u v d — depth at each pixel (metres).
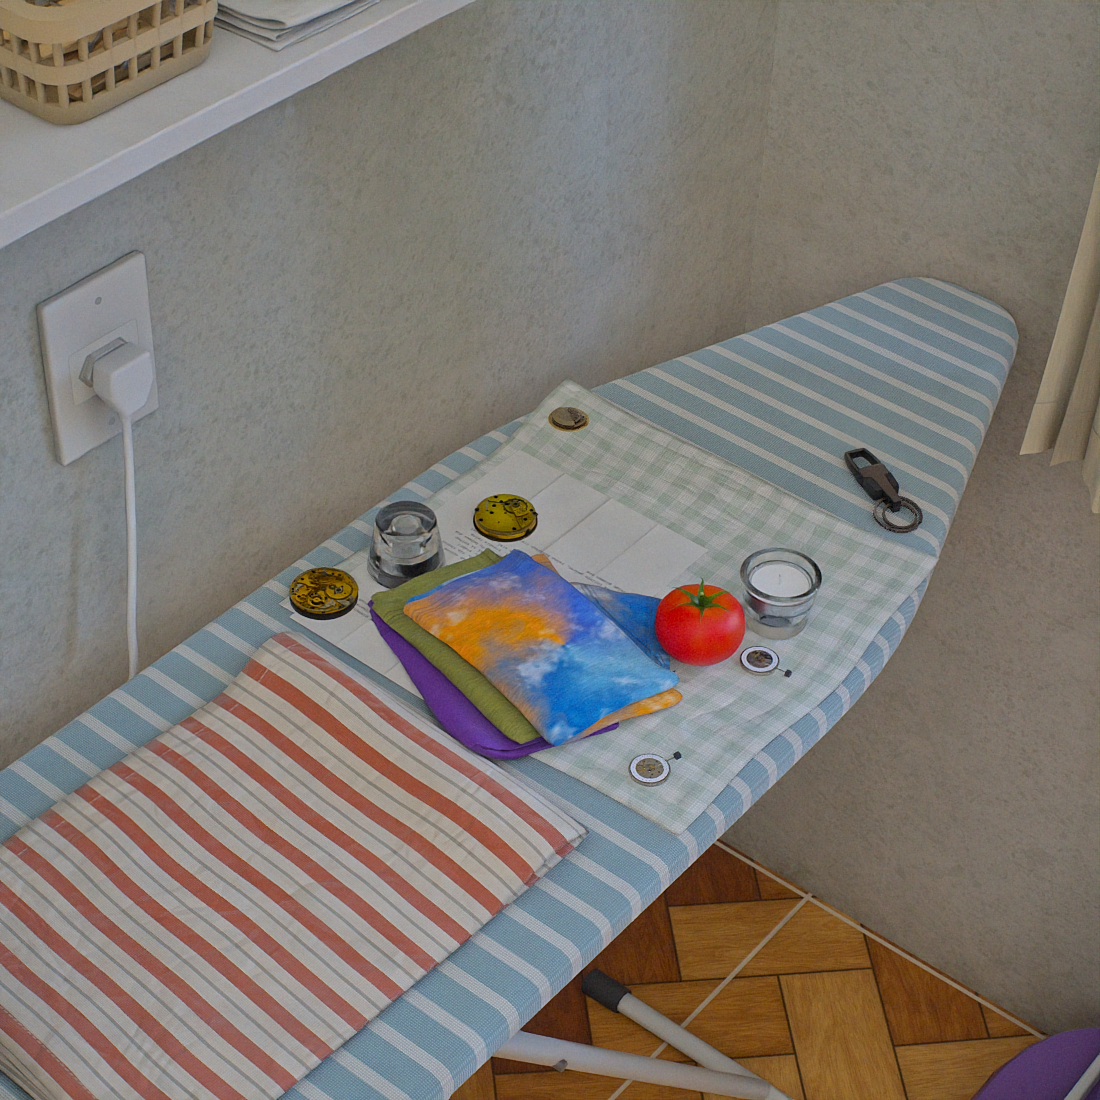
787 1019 2.274
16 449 1.326
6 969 1.211
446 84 1.510
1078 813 2.078
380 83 1.451
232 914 1.251
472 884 1.273
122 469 1.415
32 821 1.297
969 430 1.635
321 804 1.319
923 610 2.077
